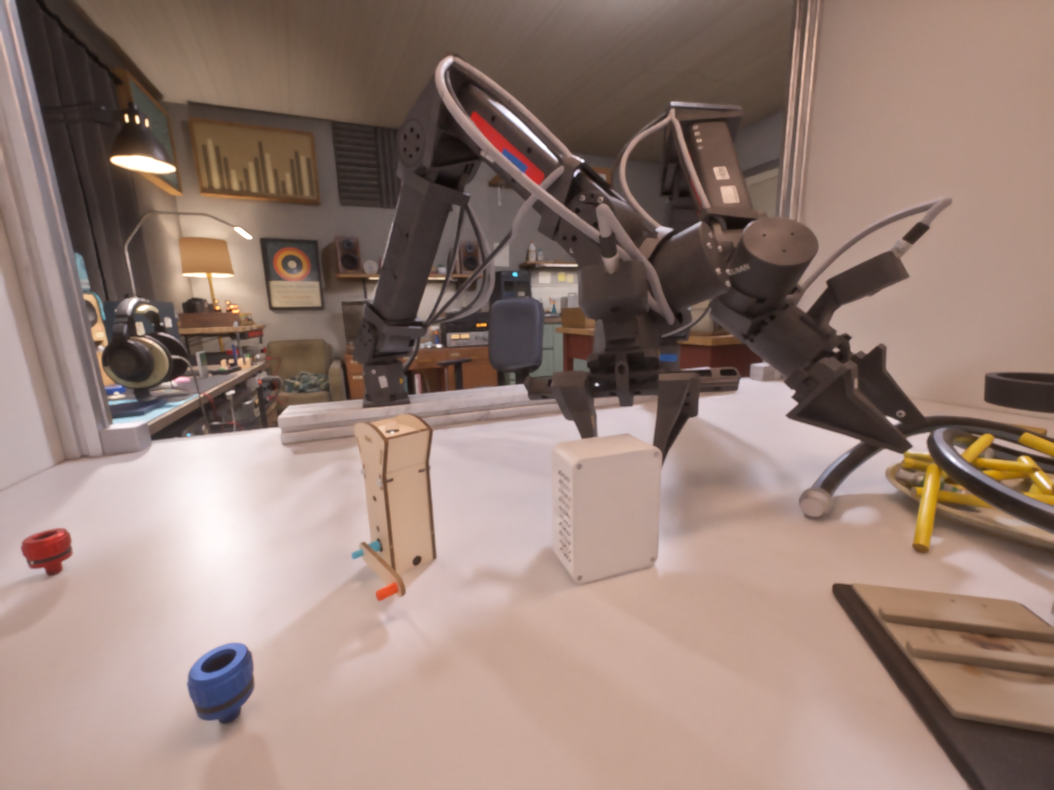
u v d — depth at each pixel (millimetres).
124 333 1003
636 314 315
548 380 370
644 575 282
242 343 3275
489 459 511
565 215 317
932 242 710
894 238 761
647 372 329
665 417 307
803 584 268
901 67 728
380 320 591
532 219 4001
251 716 191
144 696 203
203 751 176
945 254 696
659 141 3827
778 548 308
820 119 863
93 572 304
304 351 3204
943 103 680
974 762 156
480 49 2400
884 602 233
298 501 411
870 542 313
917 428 406
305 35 2235
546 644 227
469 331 3688
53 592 283
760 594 260
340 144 3279
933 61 687
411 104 3010
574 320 2129
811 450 508
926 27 691
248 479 471
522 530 344
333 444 589
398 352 681
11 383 486
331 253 3403
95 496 437
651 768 164
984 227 649
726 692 196
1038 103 586
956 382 698
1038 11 578
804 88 856
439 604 260
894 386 393
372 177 3389
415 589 275
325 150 3266
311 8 2040
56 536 298
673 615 245
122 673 216
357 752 174
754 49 2479
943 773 160
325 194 3317
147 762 172
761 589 265
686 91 2944
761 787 157
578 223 321
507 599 263
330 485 447
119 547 337
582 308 300
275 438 626
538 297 4156
